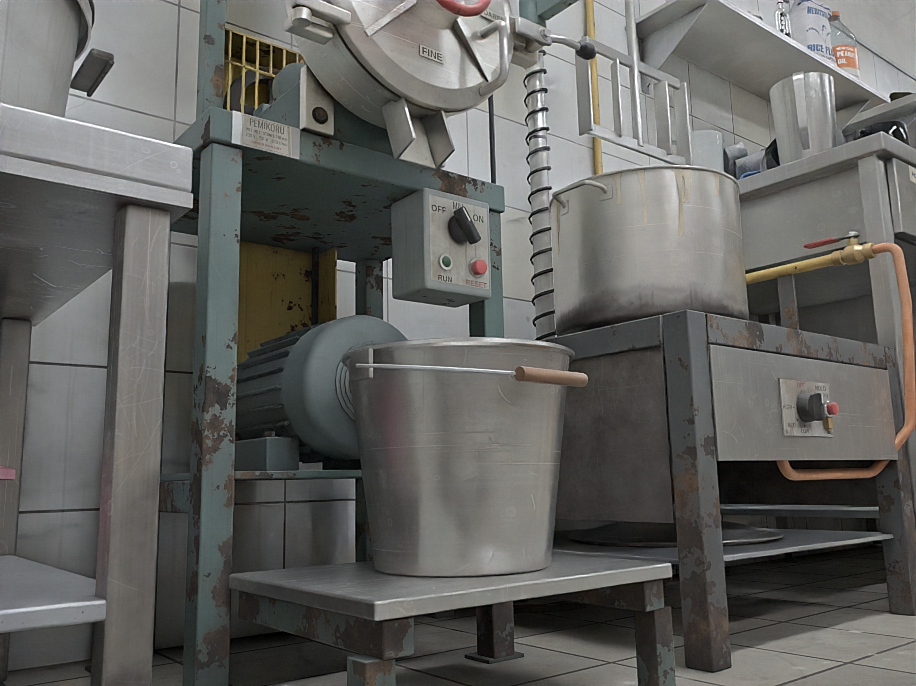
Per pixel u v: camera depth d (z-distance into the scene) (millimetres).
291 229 1191
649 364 1053
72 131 595
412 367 736
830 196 1581
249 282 1240
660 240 1273
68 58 856
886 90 3076
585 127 1384
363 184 1018
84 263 795
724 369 1038
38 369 1102
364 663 602
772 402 1097
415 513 751
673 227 1276
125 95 1233
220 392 844
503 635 1030
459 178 1092
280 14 1429
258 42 1233
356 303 1361
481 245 1071
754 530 1236
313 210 1111
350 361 785
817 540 1221
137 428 605
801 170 1585
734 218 1340
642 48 2102
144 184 623
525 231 1735
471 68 973
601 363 1118
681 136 1569
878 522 2401
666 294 1258
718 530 982
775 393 1105
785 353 1143
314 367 932
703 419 997
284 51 1260
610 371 1104
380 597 625
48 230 692
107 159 608
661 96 1539
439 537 742
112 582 578
